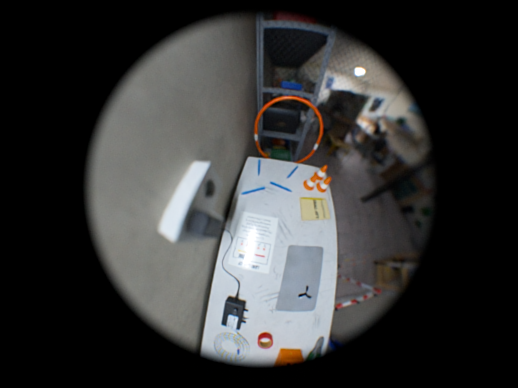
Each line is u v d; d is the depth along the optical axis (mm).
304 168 469
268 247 277
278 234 303
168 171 102
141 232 59
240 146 414
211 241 251
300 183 417
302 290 186
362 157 1972
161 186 93
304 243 280
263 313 149
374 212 1026
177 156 114
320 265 227
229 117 248
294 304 160
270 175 440
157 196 87
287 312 147
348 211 1093
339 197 1231
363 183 1394
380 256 614
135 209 54
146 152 62
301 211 338
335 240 272
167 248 96
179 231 93
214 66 99
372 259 633
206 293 179
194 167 151
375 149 1256
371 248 723
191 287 127
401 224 769
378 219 943
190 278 133
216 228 152
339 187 1336
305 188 401
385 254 601
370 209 1067
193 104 107
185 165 137
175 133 97
